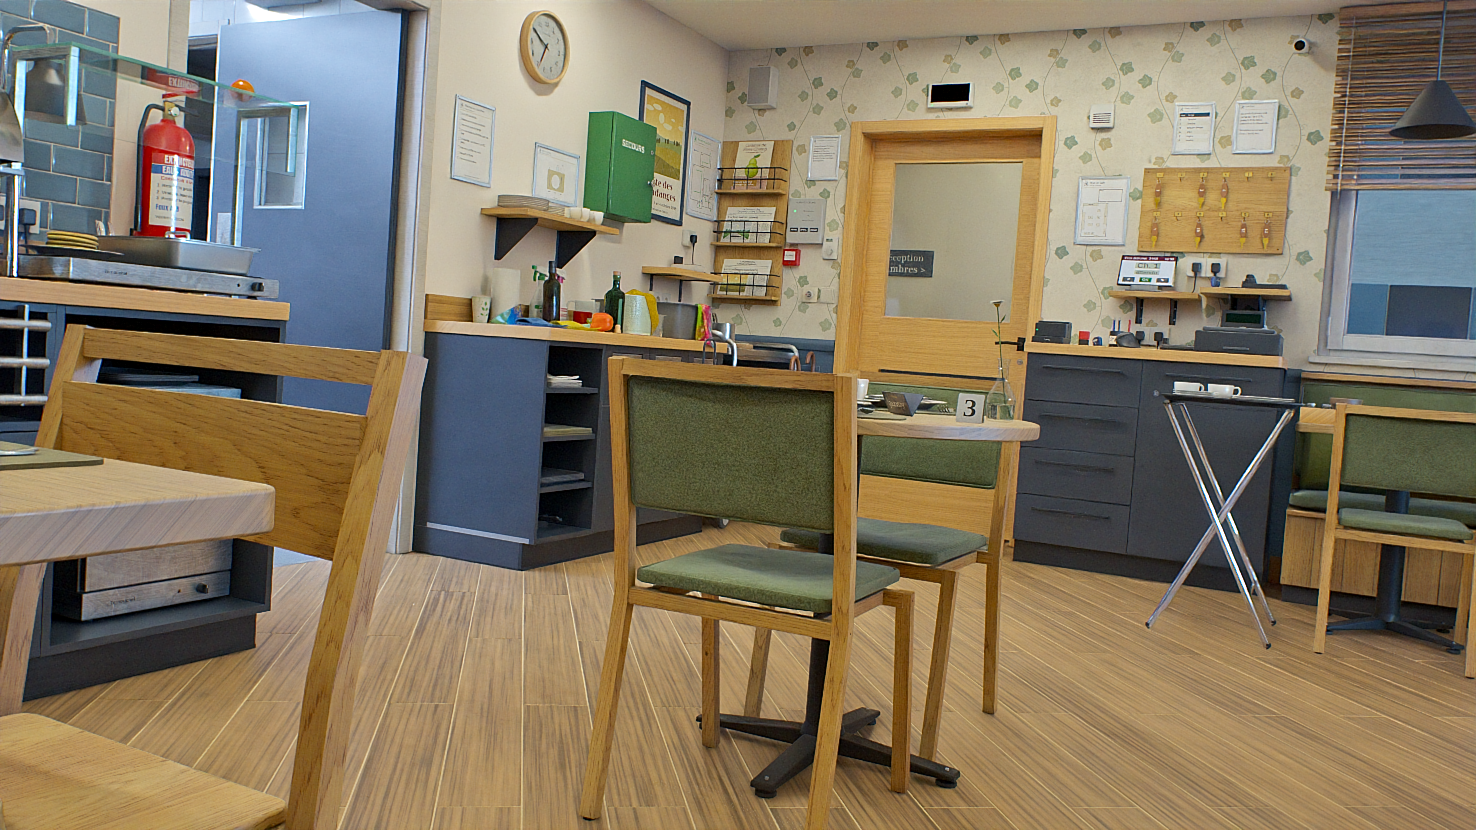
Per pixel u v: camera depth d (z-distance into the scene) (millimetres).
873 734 2664
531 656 3117
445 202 4496
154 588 2803
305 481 988
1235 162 5255
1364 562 4564
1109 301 5508
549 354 4641
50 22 3079
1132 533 5011
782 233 6266
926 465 2911
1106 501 5059
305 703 919
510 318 4677
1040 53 5650
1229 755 2696
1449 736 2978
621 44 5481
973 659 3425
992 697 2877
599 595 3936
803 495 1923
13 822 870
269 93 4629
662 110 5833
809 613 3889
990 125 5751
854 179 6079
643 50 5654
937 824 2165
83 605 2644
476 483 4342
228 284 2796
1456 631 4037
